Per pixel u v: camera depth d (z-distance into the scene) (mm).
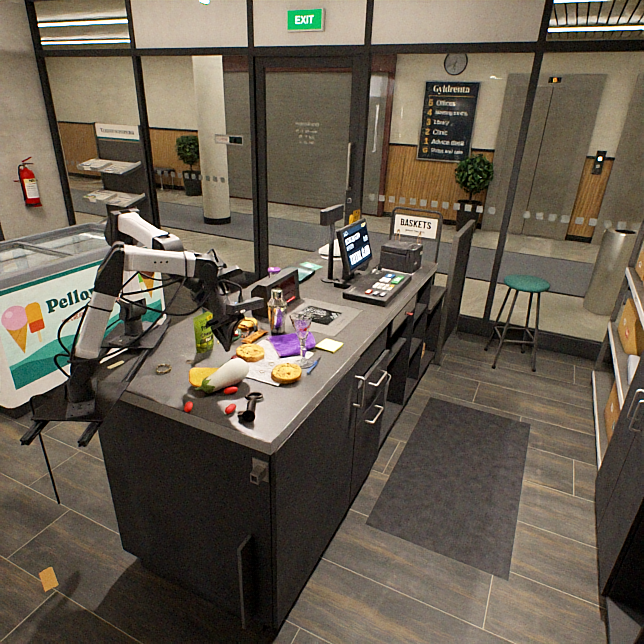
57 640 1664
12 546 2004
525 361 3650
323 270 2586
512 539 2123
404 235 3831
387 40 3510
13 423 2753
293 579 1654
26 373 2754
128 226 1487
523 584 1923
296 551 1618
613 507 1891
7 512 2166
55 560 1950
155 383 1500
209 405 1401
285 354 1665
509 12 3128
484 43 3237
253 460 1329
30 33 4932
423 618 1780
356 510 2246
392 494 2342
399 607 1816
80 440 1209
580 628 1766
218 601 1776
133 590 1843
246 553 1459
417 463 2553
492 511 2264
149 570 1923
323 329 1904
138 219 1493
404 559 2011
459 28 3284
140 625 1721
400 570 1962
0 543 2016
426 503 2296
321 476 1686
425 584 1908
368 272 2580
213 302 1345
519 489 2406
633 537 1635
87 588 1844
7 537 2044
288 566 1579
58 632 1689
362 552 2035
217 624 1734
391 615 1787
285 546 1512
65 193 5620
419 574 1948
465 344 3882
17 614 1743
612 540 1797
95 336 1278
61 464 2460
